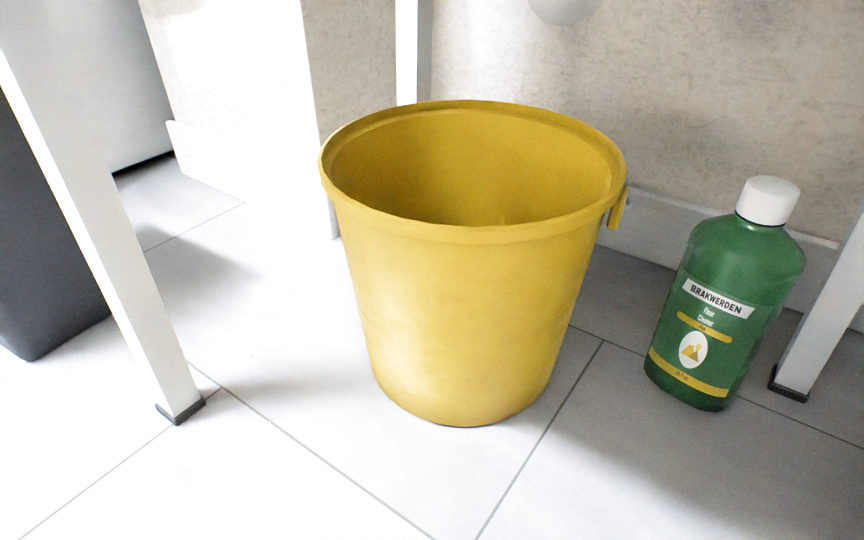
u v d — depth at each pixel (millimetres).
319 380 559
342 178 477
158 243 770
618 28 616
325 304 659
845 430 507
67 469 474
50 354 590
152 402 535
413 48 595
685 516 439
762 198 402
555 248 375
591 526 432
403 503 448
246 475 470
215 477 468
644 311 648
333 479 466
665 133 645
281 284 692
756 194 404
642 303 660
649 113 644
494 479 466
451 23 740
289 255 746
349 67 695
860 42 499
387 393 531
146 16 789
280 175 769
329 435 503
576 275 426
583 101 685
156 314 443
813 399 538
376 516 439
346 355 588
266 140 768
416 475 470
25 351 566
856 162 547
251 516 439
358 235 397
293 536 426
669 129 640
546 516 439
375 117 514
